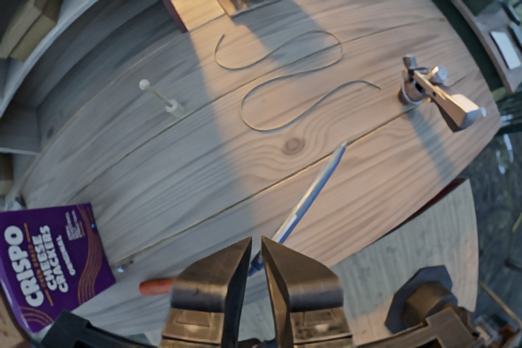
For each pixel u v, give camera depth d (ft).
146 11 1.072
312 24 0.998
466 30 0.902
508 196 3.322
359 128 0.968
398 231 1.185
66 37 0.840
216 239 0.993
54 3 0.441
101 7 0.836
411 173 0.942
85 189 1.052
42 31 0.456
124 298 1.016
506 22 0.676
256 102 1.002
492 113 0.896
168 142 1.023
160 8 1.065
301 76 0.993
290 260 0.289
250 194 0.990
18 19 0.306
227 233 0.991
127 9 0.987
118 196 1.033
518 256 3.119
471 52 0.992
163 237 1.010
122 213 1.029
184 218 1.005
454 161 0.921
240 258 0.304
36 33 0.437
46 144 1.095
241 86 1.022
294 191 0.978
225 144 1.004
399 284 1.167
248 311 1.228
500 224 3.326
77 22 0.806
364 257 1.195
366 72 0.972
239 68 1.008
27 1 0.313
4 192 1.077
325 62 0.988
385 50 0.968
